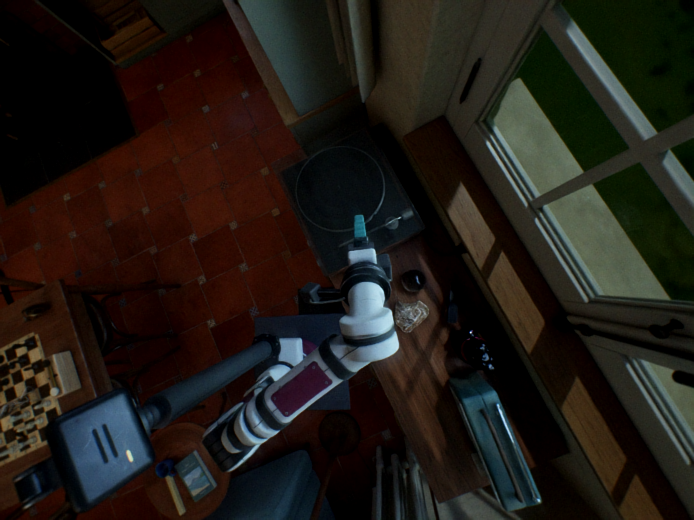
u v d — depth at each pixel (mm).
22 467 1121
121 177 2068
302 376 310
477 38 528
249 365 650
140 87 2125
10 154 2199
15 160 2210
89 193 2091
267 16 677
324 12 729
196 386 476
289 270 1823
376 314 297
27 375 1160
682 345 410
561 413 687
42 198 2144
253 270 1855
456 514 1173
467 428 797
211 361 1830
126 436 298
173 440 1234
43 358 1158
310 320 978
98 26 2070
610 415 668
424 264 950
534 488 691
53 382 1061
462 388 796
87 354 1154
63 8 1778
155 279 1940
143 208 2015
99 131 2129
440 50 540
